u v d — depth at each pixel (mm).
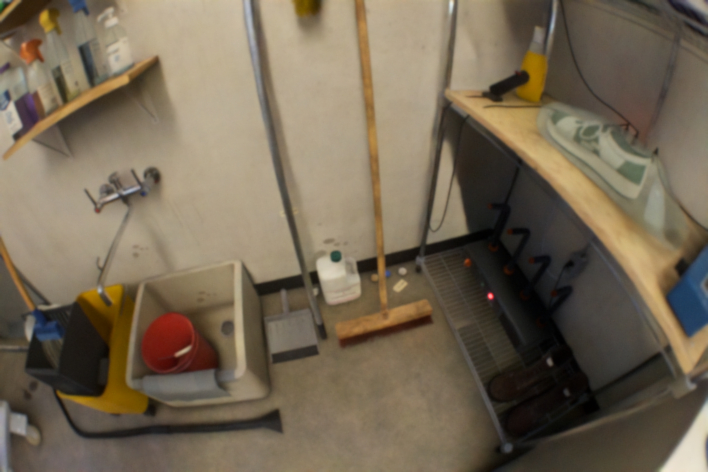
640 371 580
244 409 967
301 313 1245
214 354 1055
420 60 745
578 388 736
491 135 1008
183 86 618
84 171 649
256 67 542
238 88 677
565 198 437
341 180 995
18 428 492
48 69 381
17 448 462
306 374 1076
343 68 718
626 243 340
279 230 1081
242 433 898
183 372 854
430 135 950
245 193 923
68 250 808
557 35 670
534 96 699
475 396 973
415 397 996
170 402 881
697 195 366
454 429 893
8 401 649
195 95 648
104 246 869
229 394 826
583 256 836
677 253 313
